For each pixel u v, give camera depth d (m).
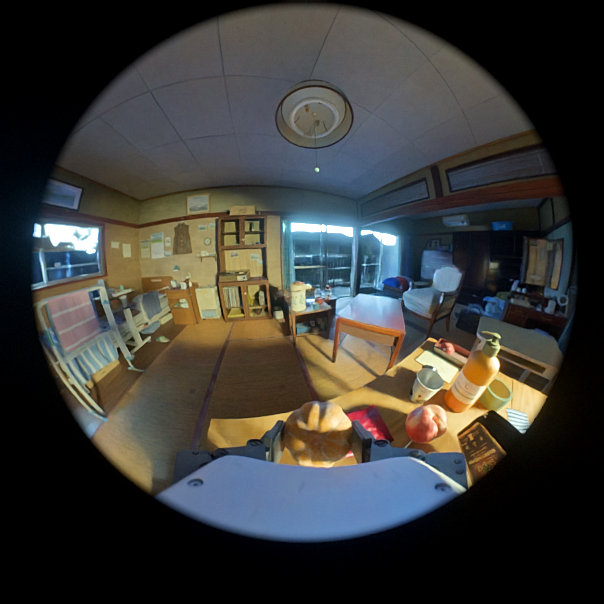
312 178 1.781
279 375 0.912
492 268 1.039
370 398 0.222
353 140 0.905
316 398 0.688
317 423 0.056
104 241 0.576
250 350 1.208
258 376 0.876
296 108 0.355
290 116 0.408
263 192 1.963
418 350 0.350
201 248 1.787
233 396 0.635
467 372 0.110
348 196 2.399
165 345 0.928
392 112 0.459
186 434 0.239
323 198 2.306
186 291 1.434
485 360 0.083
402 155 0.938
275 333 1.580
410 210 1.404
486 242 1.123
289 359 1.121
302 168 1.505
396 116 0.483
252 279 1.868
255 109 0.530
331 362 1.067
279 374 0.923
